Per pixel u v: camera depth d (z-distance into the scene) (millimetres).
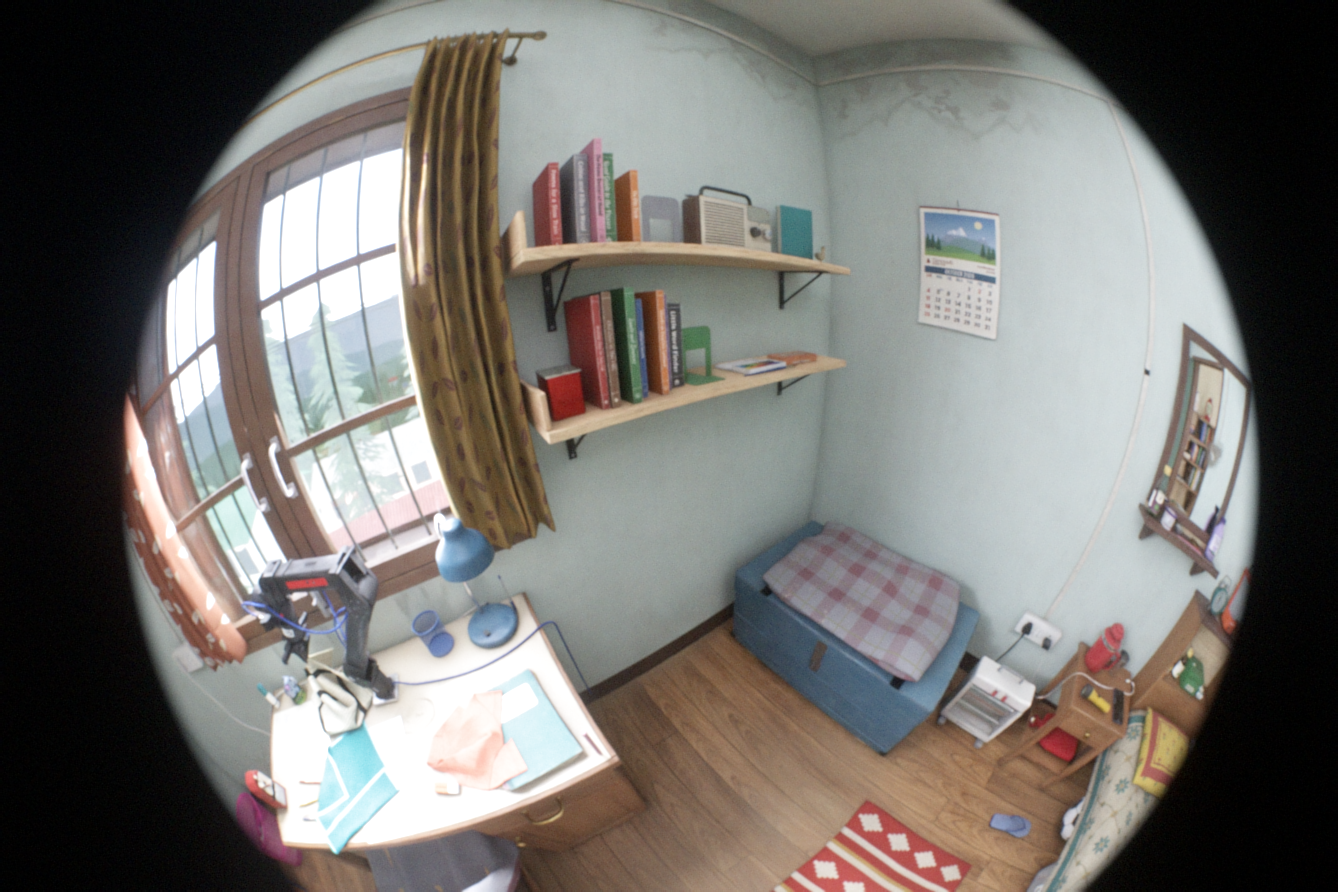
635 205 585
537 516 844
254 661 328
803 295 1185
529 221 583
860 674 945
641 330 682
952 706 1002
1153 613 355
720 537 1388
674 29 437
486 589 840
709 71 581
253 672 317
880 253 1031
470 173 400
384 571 627
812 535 1528
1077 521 696
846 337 1304
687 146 694
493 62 247
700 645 1565
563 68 401
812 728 1138
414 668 630
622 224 628
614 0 285
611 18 339
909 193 819
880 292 1104
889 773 886
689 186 758
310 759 275
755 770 1010
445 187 403
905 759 918
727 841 762
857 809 790
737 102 686
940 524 1205
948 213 742
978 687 918
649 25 399
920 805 720
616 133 579
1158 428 348
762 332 1127
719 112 680
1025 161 404
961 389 986
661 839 776
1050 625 798
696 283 904
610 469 965
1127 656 411
